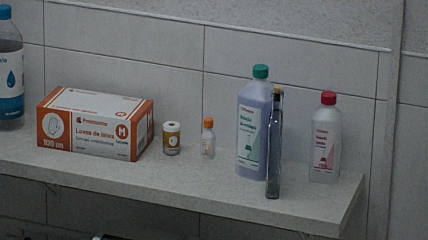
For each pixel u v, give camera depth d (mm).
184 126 2859
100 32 2858
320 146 2667
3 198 3073
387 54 2657
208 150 2772
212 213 2614
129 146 2745
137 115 2753
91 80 2901
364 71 2684
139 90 2869
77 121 2763
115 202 2974
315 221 2544
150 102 2823
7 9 2810
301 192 2652
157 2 2794
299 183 2691
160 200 2645
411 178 2720
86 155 2777
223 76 2792
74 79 2915
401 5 2607
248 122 2657
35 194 3040
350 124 2729
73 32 2880
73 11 2865
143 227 2811
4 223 3081
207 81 2808
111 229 2796
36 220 3060
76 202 3009
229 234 2901
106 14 2840
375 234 2784
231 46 2765
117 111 2770
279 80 2752
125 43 2846
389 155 2710
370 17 2647
